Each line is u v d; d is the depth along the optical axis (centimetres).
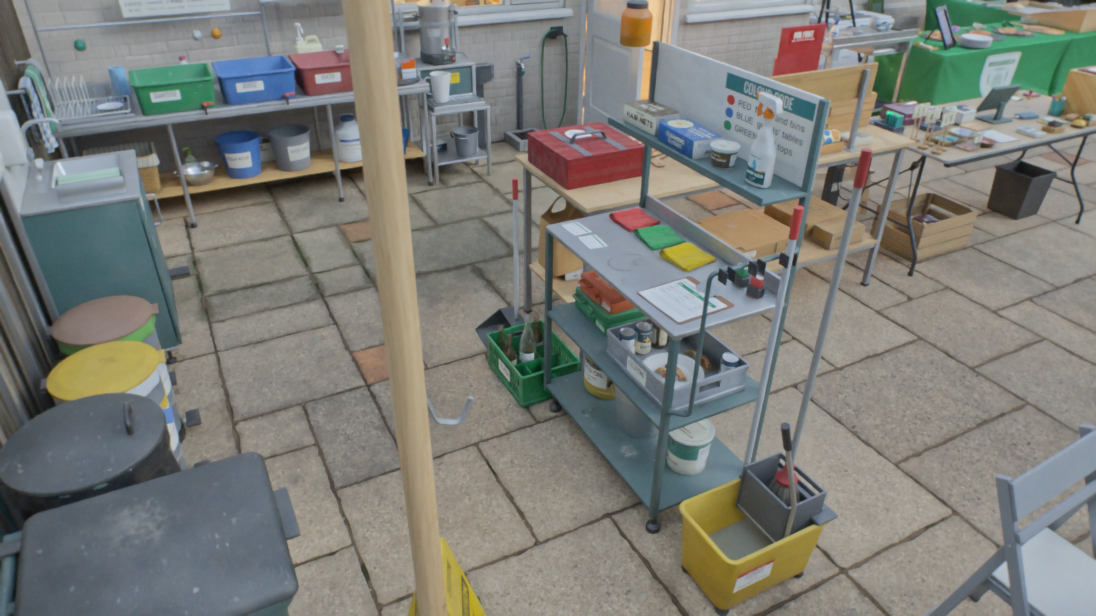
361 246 469.7
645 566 261.9
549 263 296.2
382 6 62.1
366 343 377.7
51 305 313.0
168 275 386.0
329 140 574.2
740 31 706.9
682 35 678.9
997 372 363.4
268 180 512.1
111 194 314.8
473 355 370.9
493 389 347.1
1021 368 366.6
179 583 147.6
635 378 265.2
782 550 238.7
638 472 281.8
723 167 236.9
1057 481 195.3
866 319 403.7
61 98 469.8
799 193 221.7
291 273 438.9
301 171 523.6
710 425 279.7
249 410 331.4
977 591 248.4
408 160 594.9
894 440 320.2
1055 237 495.1
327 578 255.6
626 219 292.8
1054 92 729.0
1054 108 473.4
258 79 466.6
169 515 162.6
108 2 466.9
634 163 335.4
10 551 155.6
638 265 262.7
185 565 151.3
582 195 320.6
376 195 70.3
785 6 718.2
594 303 296.0
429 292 422.3
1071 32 719.2
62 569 149.9
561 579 256.6
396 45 551.0
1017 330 396.2
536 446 314.1
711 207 529.0
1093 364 370.5
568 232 284.7
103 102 450.8
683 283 251.2
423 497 91.2
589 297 299.9
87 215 310.4
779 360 369.9
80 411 192.7
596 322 295.7
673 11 662.0
